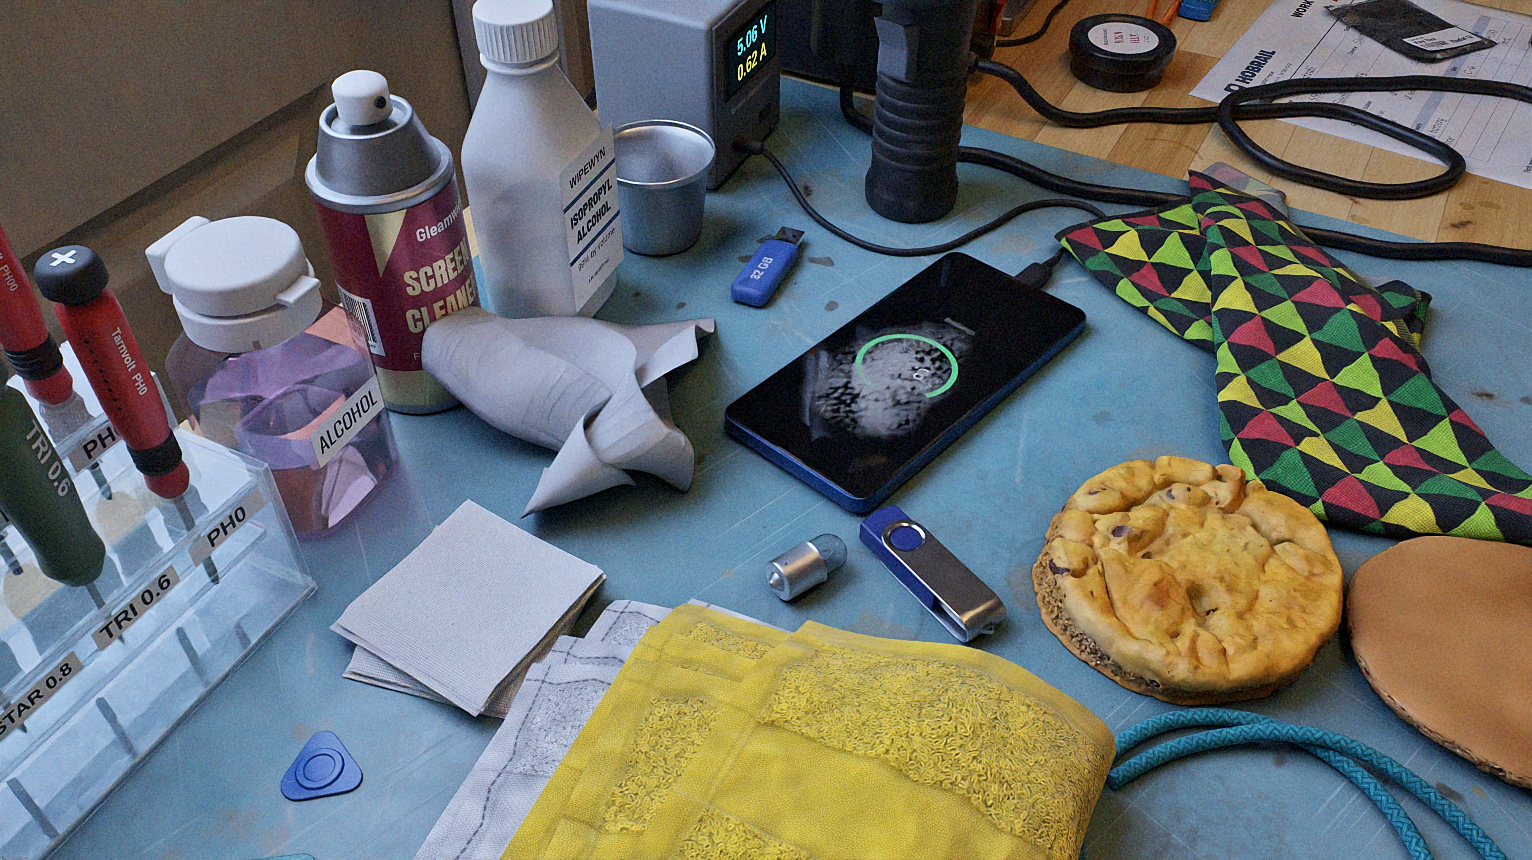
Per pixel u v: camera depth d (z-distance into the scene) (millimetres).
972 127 684
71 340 342
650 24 583
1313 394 499
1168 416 511
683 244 591
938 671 366
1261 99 711
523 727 380
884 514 455
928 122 577
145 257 715
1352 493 459
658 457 455
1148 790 385
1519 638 416
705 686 367
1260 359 508
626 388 455
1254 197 607
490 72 483
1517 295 571
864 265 588
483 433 502
